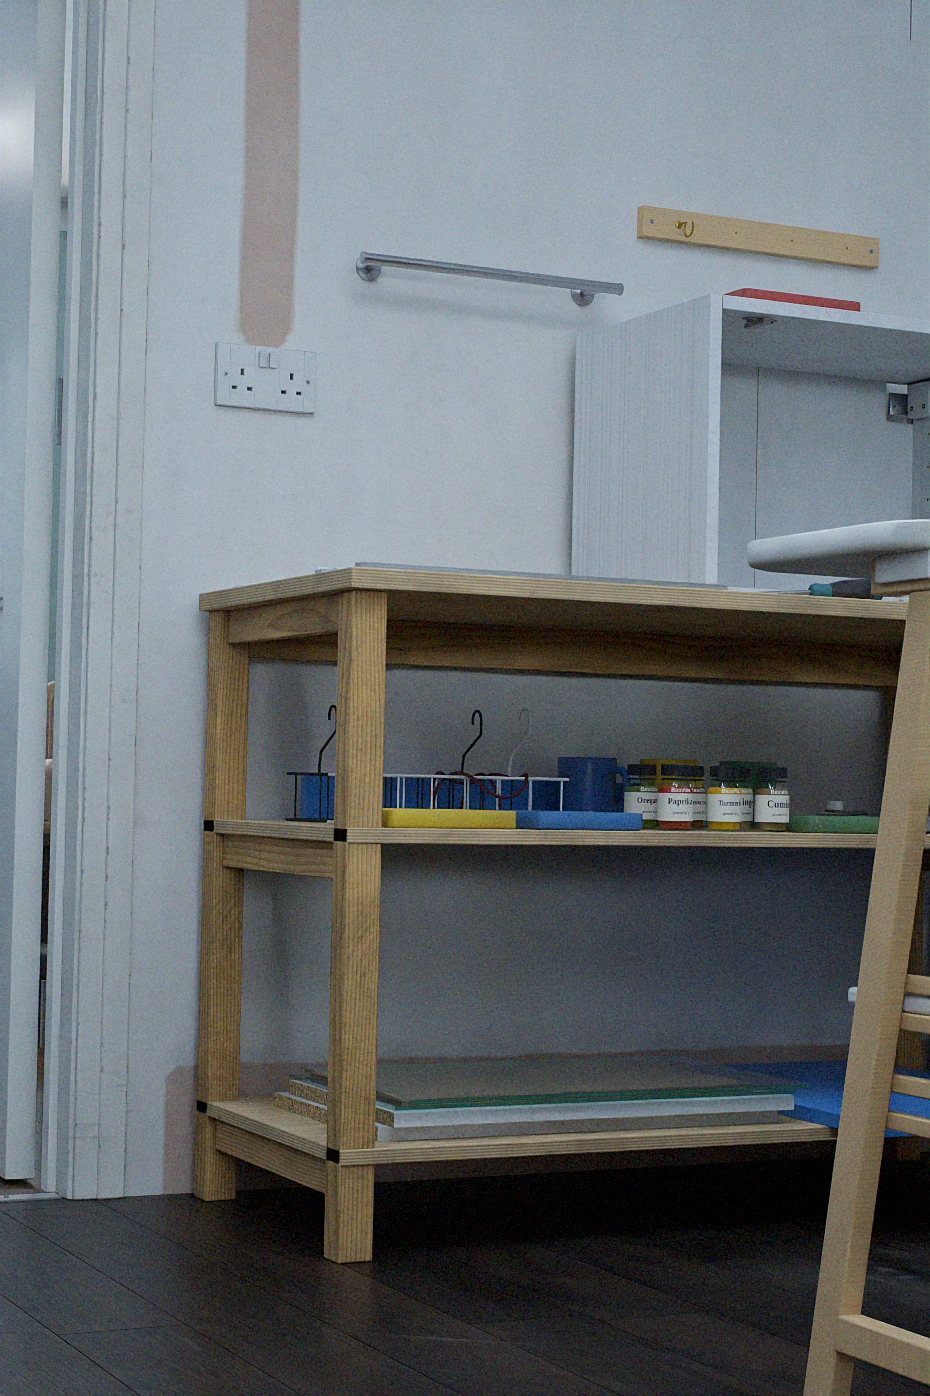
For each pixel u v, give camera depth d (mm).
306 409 3363
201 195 3312
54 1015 3249
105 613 3229
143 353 3254
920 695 1892
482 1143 2893
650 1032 3589
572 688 3545
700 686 3640
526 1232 3037
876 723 3777
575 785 3322
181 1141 3270
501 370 3506
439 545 3457
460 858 3460
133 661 3238
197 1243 2918
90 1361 2318
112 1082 3212
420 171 3457
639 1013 3582
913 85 3835
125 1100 3220
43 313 3349
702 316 3214
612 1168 3556
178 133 3300
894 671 3723
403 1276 2749
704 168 3663
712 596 3025
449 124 3479
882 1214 3222
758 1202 3295
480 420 3490
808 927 3714
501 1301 2627
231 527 3321
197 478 3301
